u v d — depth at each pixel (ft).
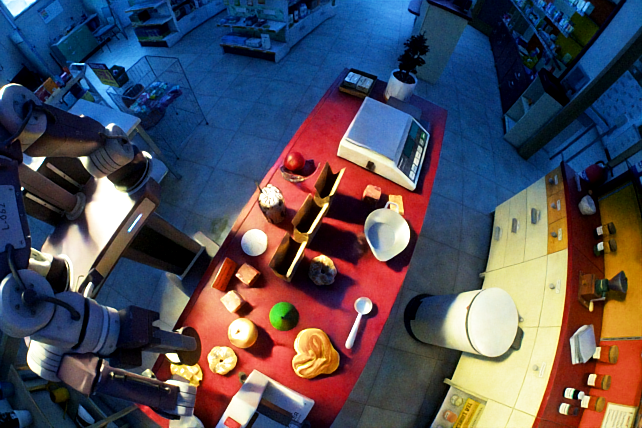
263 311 2.240
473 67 8.251
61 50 8.364
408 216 2.510
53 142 0.783
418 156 2.586
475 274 5.096
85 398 3.210
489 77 8.037
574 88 3.662
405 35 9.021
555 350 1.949
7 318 0.357
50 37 7.813
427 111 3.074
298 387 1.980
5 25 4.566
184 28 9.217
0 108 0.414
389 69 7.819
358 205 2.574
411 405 4.175
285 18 6.743
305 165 2.770
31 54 6.446
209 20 10.184
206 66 8.255
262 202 2.131
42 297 0.470
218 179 6.259
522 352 2.588
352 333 2.047
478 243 5.365
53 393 2.955
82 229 1.619
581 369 1.621
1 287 0.368
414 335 4.677
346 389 1.951
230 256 2.436
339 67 7.833
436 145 2.845
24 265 0.477
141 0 7.411
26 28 5.936
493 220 5.508
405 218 2.503
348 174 2.710
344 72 3.394
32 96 0.581
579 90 3.181
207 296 2.303
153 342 0.791
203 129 6.937
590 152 6.619
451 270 5.179
